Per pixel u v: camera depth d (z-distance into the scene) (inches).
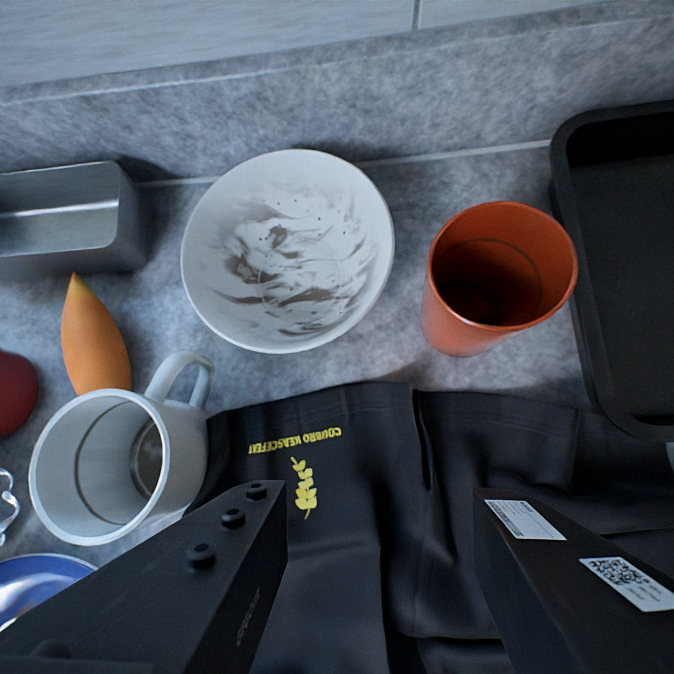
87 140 12.53
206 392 11.31
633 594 2.75
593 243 11.71
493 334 8.08
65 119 11.74
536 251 8.93
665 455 10.26
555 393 11.02
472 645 9.38
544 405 10.28
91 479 10.29
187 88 10.67
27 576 11.14
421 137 12.36
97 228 14.32
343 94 10.84
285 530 4.70
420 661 9.94
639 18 9.05
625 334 11.03
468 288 11.85
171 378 9.29
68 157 13.27
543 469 9.96
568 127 10.80
